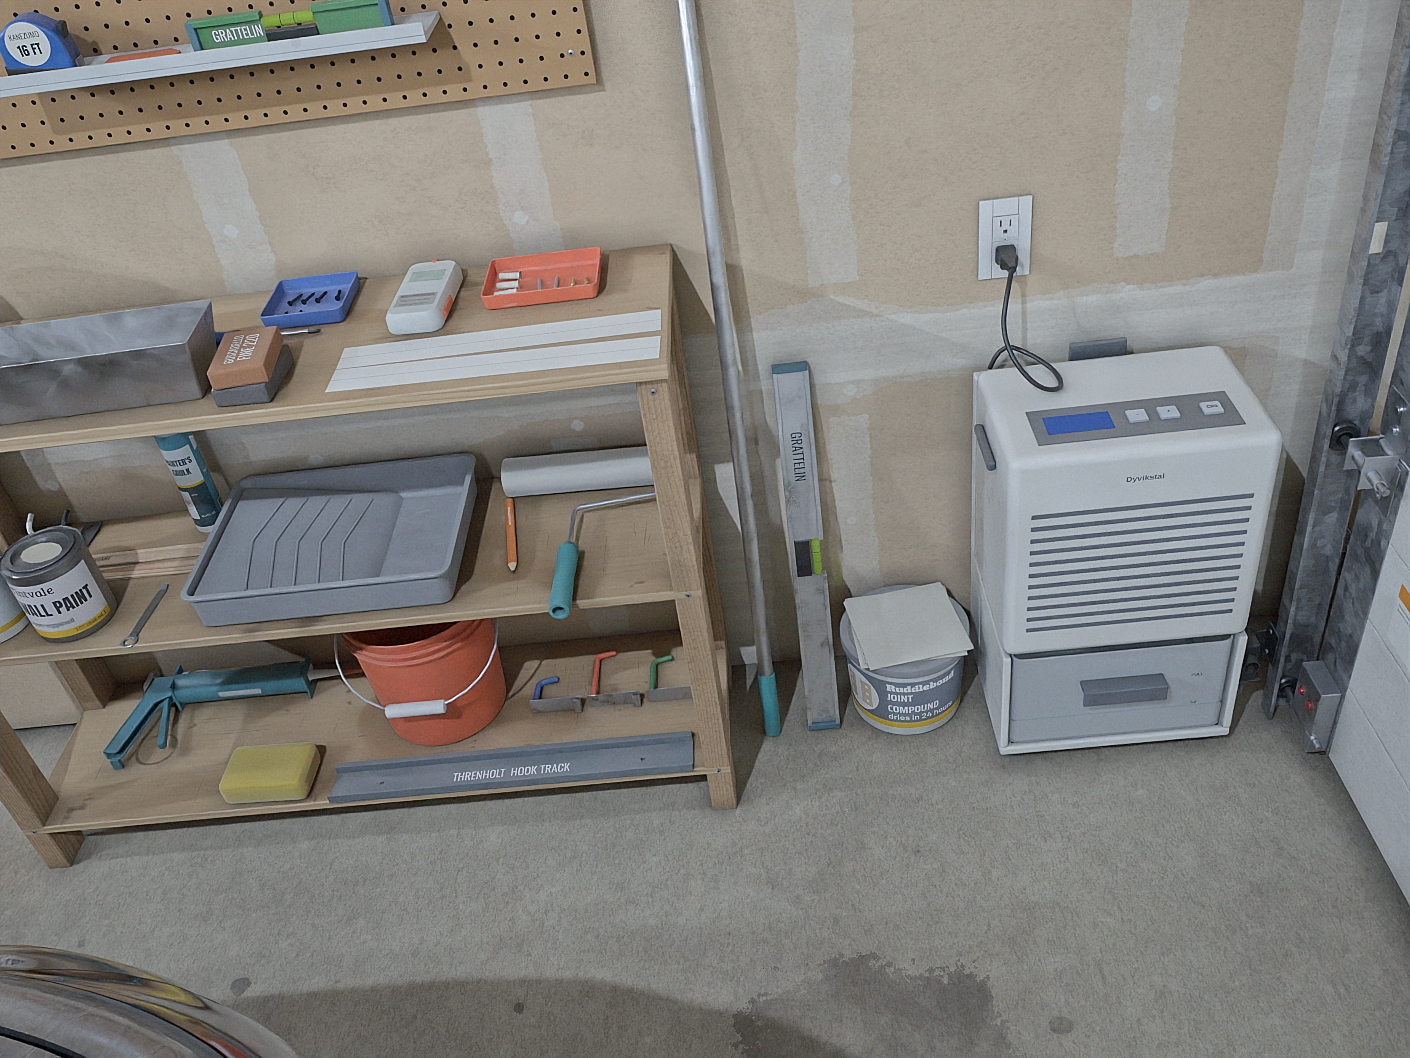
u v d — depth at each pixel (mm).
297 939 1828
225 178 1625
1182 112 1585
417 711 1857
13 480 1916
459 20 1485
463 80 1529
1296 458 1915
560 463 1826
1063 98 1573
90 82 1429
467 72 1523
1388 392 1549
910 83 1559
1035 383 1653
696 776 1982
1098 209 1664
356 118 1579
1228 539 1647
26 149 1576
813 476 1850
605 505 1823
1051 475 1580
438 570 1647
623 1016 1666
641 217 1664
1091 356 1752
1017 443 1599
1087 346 1742
